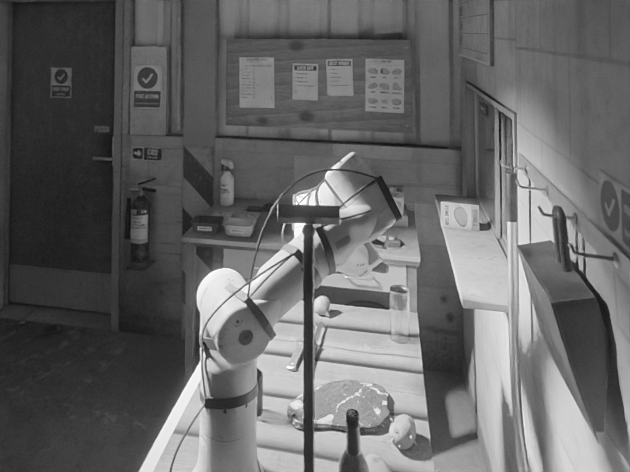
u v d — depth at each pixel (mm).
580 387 972
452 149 2964
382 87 3032
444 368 2938
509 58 1735
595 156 1009
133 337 3263
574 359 974
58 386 2833
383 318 1862
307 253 1073
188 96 3275
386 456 1274
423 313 2968
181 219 3268
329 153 3096
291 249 1190
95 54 3582
